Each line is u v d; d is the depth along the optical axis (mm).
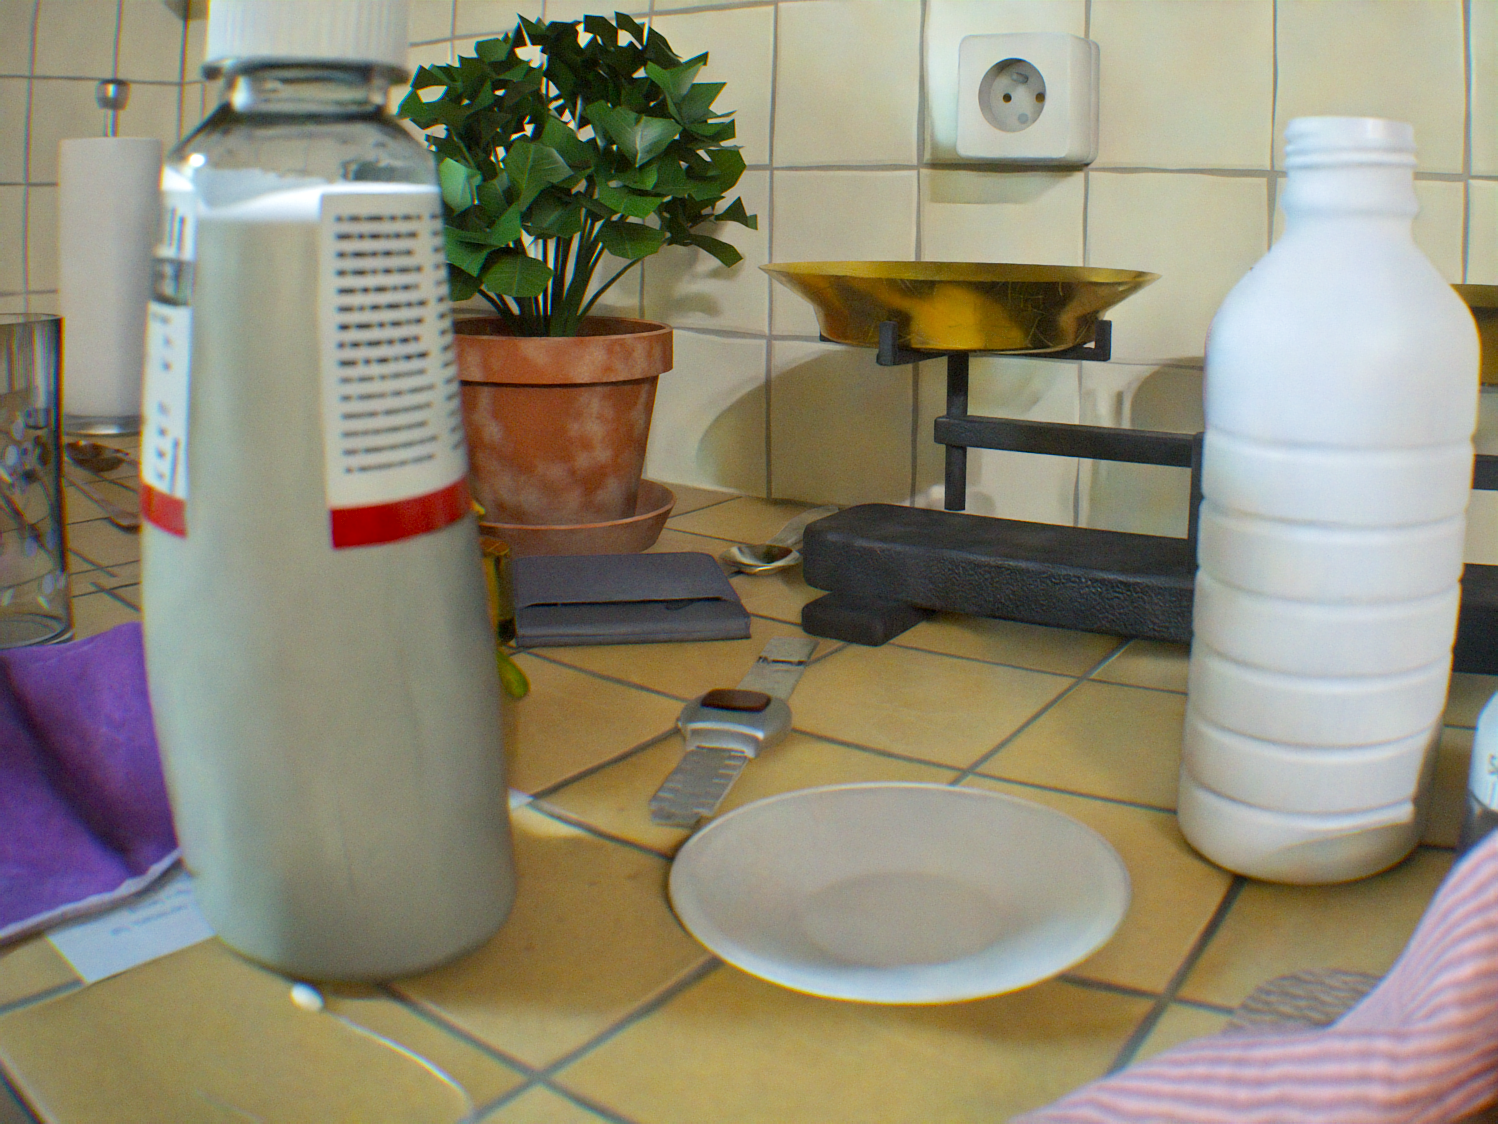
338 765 235
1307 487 309
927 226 738
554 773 381
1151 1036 251
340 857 235
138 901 252
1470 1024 193
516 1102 211
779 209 783
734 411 805
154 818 290
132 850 271
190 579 229
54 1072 173
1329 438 306
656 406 834
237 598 228
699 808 360
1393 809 315
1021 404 717
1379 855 314
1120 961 285
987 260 722
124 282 868
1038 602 520
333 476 238
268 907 231
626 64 662
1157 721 448
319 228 238
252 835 230
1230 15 652
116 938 232
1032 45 659
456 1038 230
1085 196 694
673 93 644
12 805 250
